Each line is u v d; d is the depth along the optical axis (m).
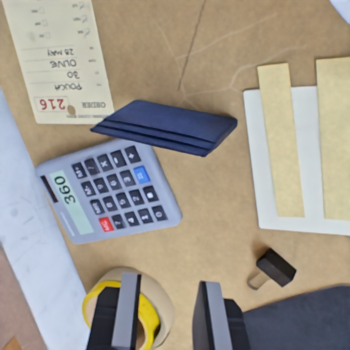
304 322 0.439
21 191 0.523
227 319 0.144
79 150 0.463
